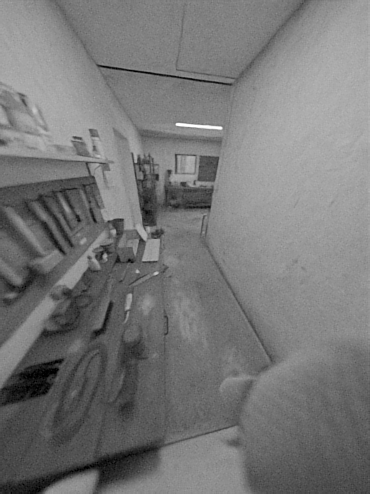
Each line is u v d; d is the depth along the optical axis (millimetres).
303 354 159
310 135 749
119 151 2560
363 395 99
